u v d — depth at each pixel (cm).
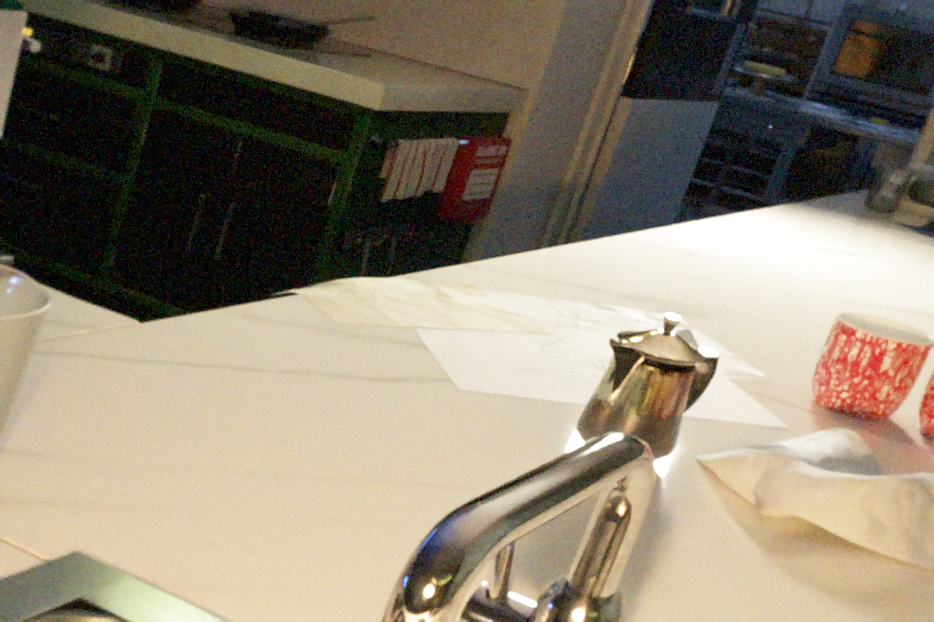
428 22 378.1
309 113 318.1
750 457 95.5
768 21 846.7
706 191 874.7
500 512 42.9
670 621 73.2
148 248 344.6
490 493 44.1
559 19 361.3
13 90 356.0
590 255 165.9
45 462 75.4
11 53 101.0
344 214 319.6
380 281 130.6
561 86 378.8
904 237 245.3
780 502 89.6
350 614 66.2
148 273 345.9
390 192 322.7
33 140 355.7
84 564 64.9
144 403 87.1
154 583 65.0
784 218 235.1
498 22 369.0
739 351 135.2
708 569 81.0
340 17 390.0
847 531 88.8
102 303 360.5
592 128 404.7
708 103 475.3
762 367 131.0
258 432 86.5
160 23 328.8
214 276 337.0
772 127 576.9
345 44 384.1
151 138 338.9
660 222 486.3
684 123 461.7
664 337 93.8
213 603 64.4
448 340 116.0
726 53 468.8
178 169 336.8
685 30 423.0
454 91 332.7
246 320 109.2
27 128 355.9
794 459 94.2
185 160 335.4
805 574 83.5
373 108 307.0
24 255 363.2
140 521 70.9
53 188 355.2
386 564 72.3
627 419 93.6
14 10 99.2
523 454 93.2
